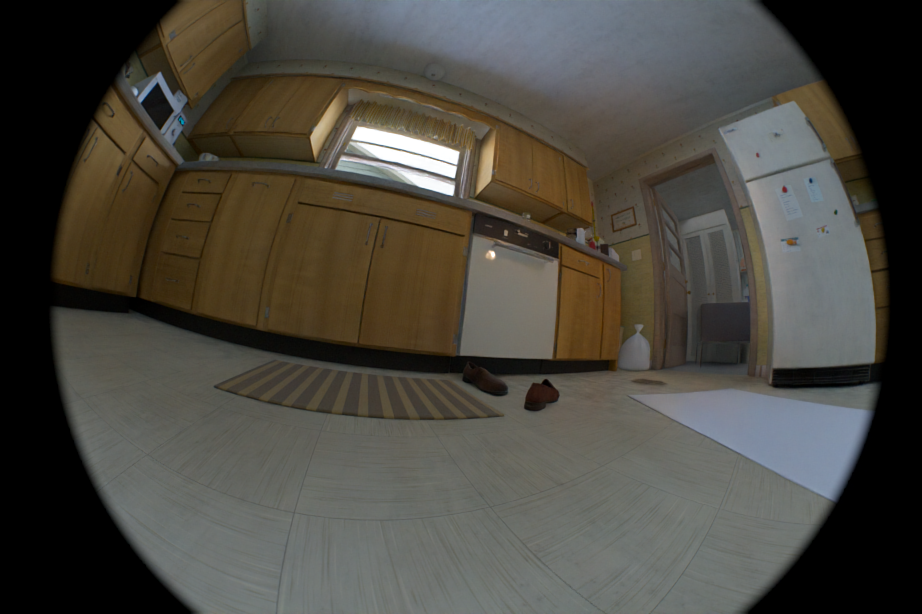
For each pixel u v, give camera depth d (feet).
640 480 0.781
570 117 5.878
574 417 1.945
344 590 0.214
